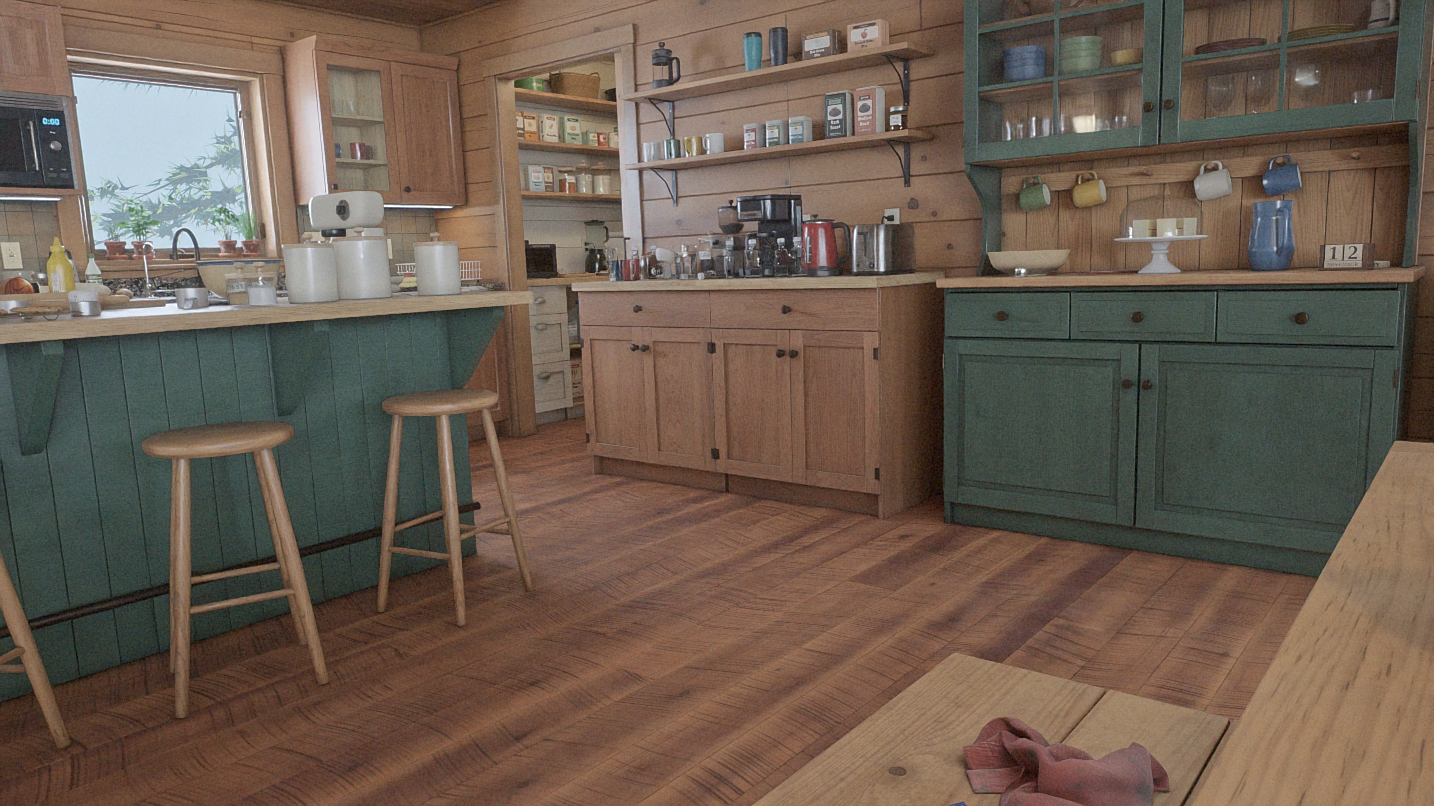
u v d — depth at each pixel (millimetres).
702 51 4530
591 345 4526
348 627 2775
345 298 2848
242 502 2779
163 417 2599
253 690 2377
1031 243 3677
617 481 4497
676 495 4187
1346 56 2953
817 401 3776
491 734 2108
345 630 2752
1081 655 2399
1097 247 3527
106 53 4535
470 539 3413
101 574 2509
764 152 4129
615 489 4340
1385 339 2654
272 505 2338
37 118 4005
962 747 1076
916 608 2757
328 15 5376
